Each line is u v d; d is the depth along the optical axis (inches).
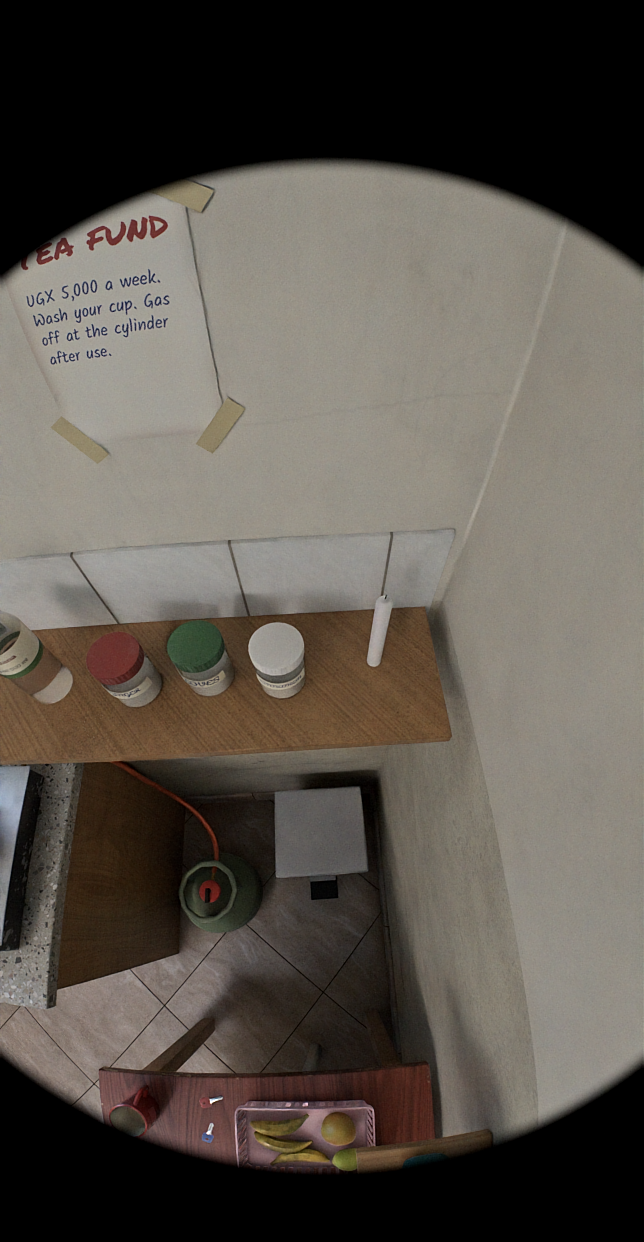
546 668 15.05
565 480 12.93
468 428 16.63
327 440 16.83
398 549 22.05
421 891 37.22
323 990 58.05
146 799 54.47
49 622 25.35
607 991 11.38
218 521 20.09
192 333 12.87
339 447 17.14
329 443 16.95
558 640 14.16
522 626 16.66
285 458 17.42
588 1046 11.95
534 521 15.12
